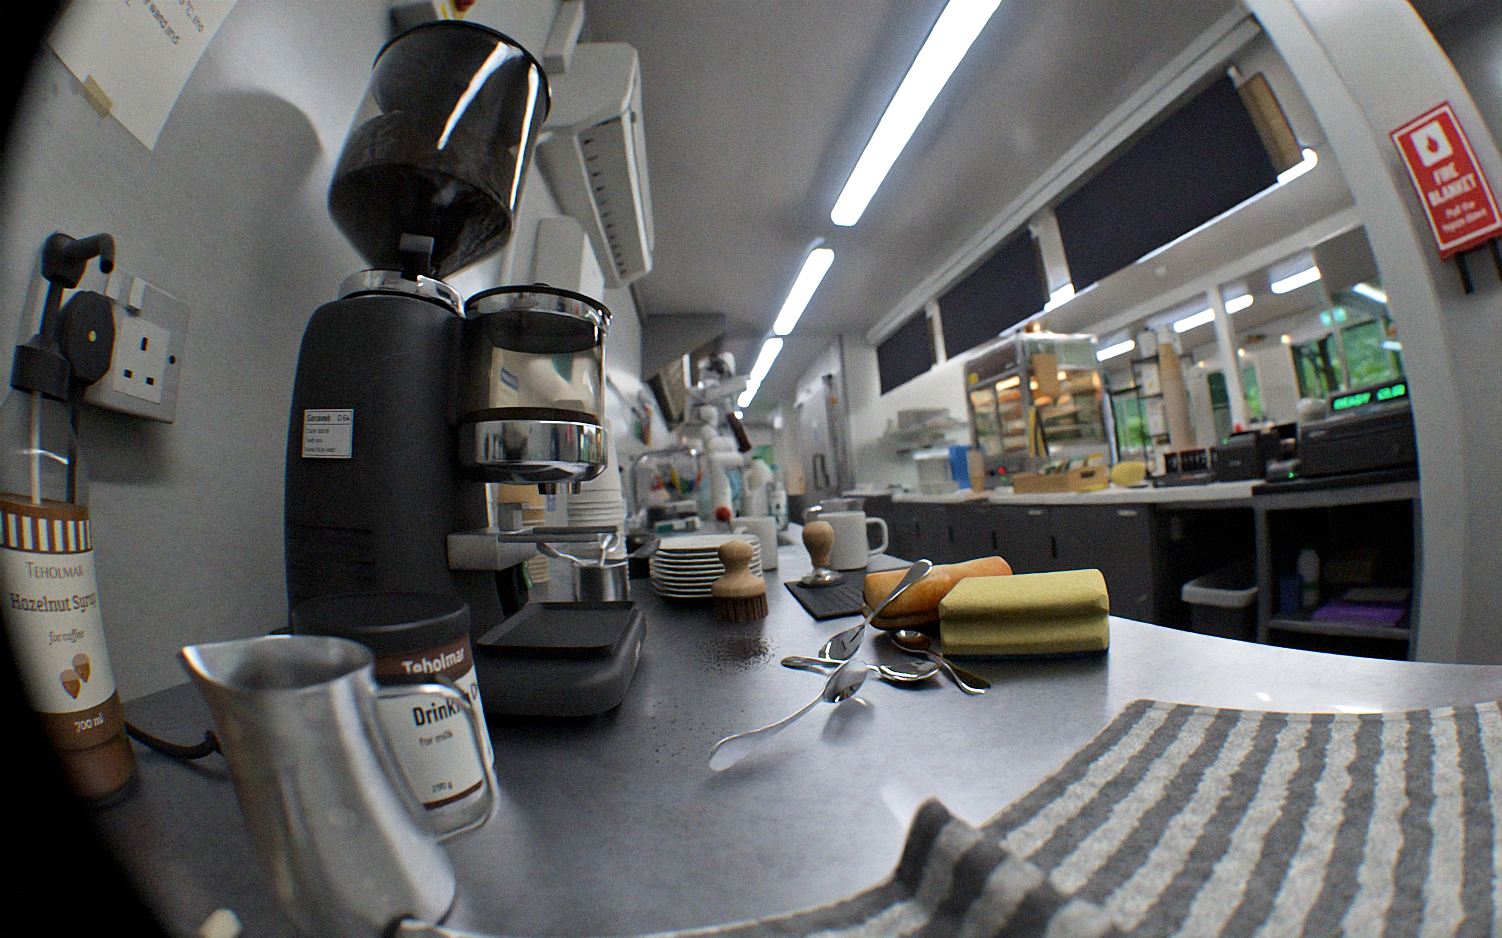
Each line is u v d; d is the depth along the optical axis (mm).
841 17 1354
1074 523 1843
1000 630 340
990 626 346
